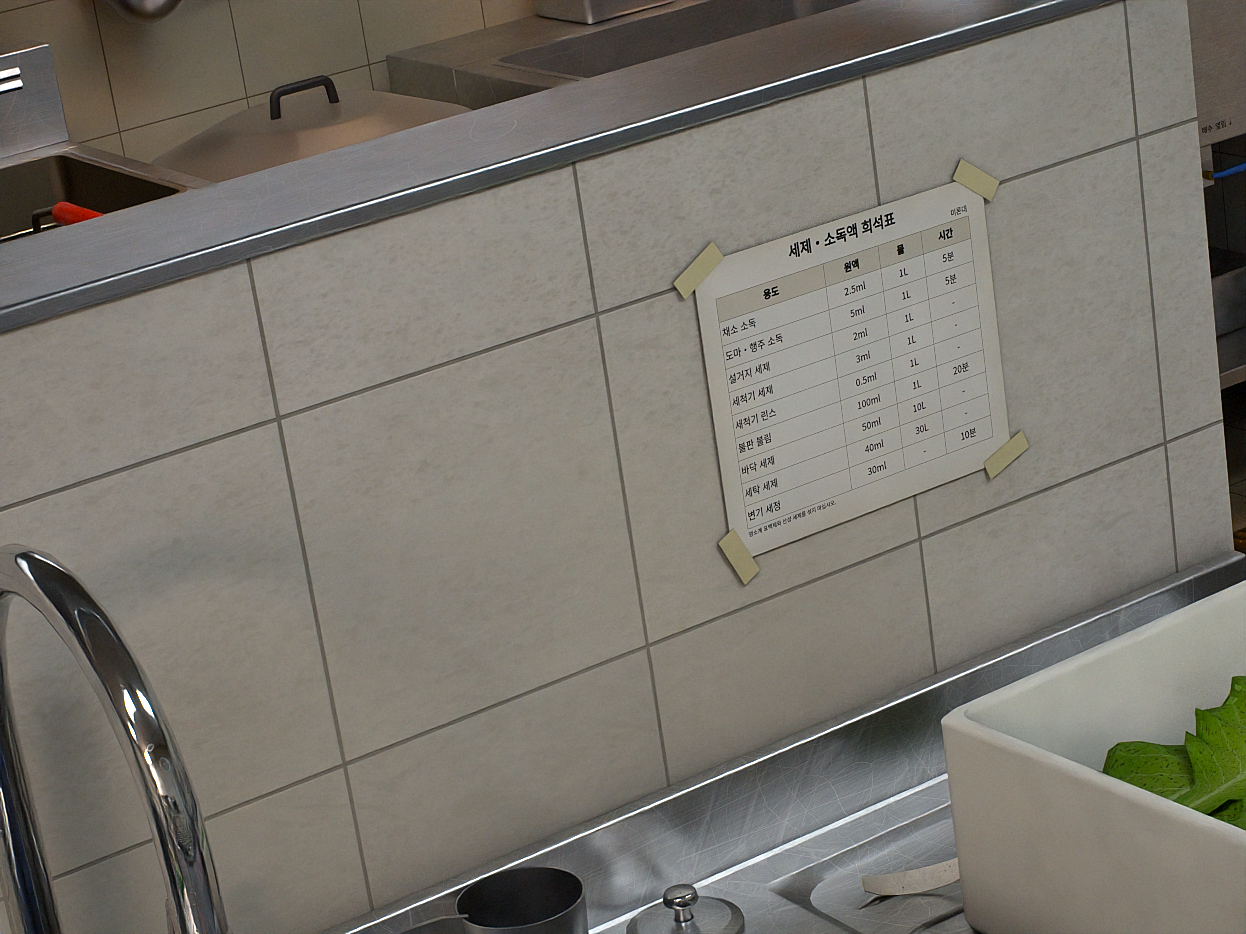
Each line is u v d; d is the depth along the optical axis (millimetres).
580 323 1723
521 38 4444
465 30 4602
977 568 1919
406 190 1642
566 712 1771
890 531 1875
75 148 4033
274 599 1652
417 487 1686
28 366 1548
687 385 1771
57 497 1571
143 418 1588
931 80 1822
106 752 1615
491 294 1687
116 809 1625
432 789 1731
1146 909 1592
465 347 1685
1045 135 1879
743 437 1798
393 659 1700
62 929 1556
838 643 1870
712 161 1749
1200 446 2002
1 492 1554
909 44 1804
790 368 1806
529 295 1701
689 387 1772
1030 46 1858
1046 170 1885
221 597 1634
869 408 1844
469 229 1671
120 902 1638
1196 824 1540
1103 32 1887
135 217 1670
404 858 1730
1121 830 1590
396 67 4457
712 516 1799
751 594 1827
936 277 1852
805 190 1789
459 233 1668
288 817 1684
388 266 1649
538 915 1748
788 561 1837
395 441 1673
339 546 1667
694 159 1742
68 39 4265
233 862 1671
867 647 1883
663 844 1808
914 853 1839
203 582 1626
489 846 1760
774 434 1810
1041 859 1656
